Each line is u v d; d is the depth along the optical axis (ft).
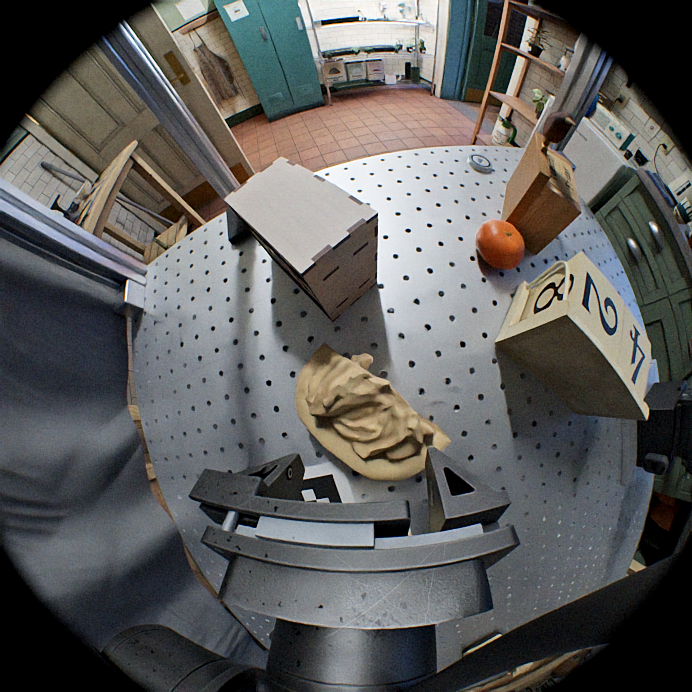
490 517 0.239
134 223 3.299
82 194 1.189
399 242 0.683
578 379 0.385
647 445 0.307
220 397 0.683
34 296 0.282
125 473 0.564
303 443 0.628
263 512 0.207
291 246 0.375
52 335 0.371
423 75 4.018
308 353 0.666
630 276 1.275
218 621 0.439
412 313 0.645
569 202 0.344
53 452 0.271
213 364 0.703
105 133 1.247
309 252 0.368
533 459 0.522
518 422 0.552
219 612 0.490
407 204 0.703
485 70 2.650
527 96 1.795
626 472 0.372
